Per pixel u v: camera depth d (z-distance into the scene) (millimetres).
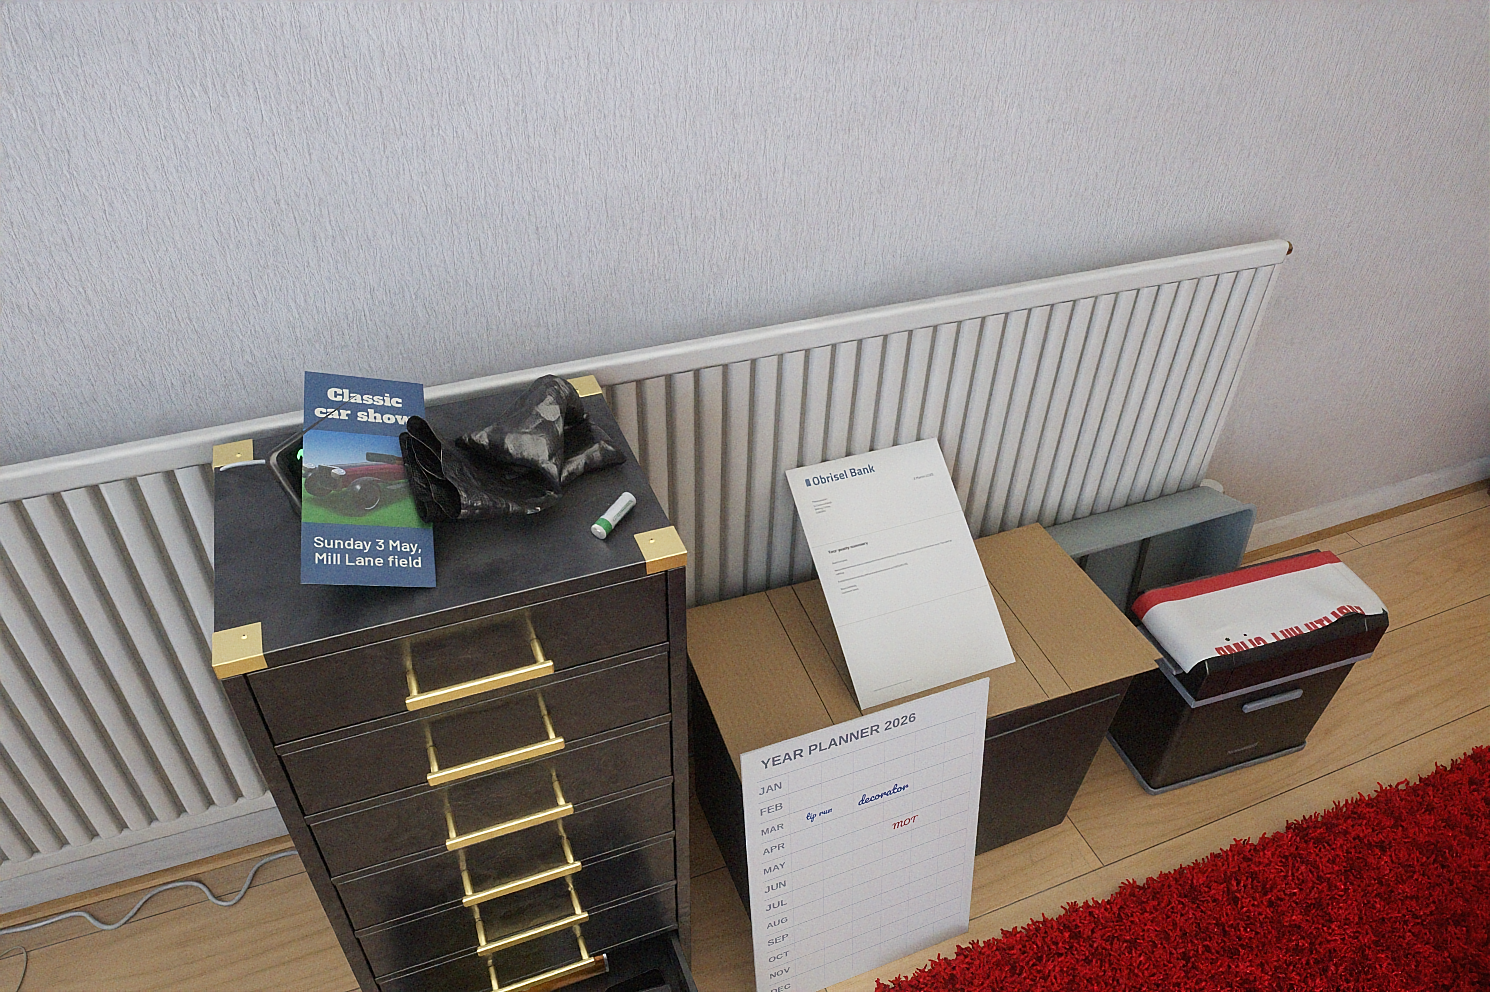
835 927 1236
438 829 933
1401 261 1605
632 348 1171
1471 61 1397
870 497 1265
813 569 1386
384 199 968
